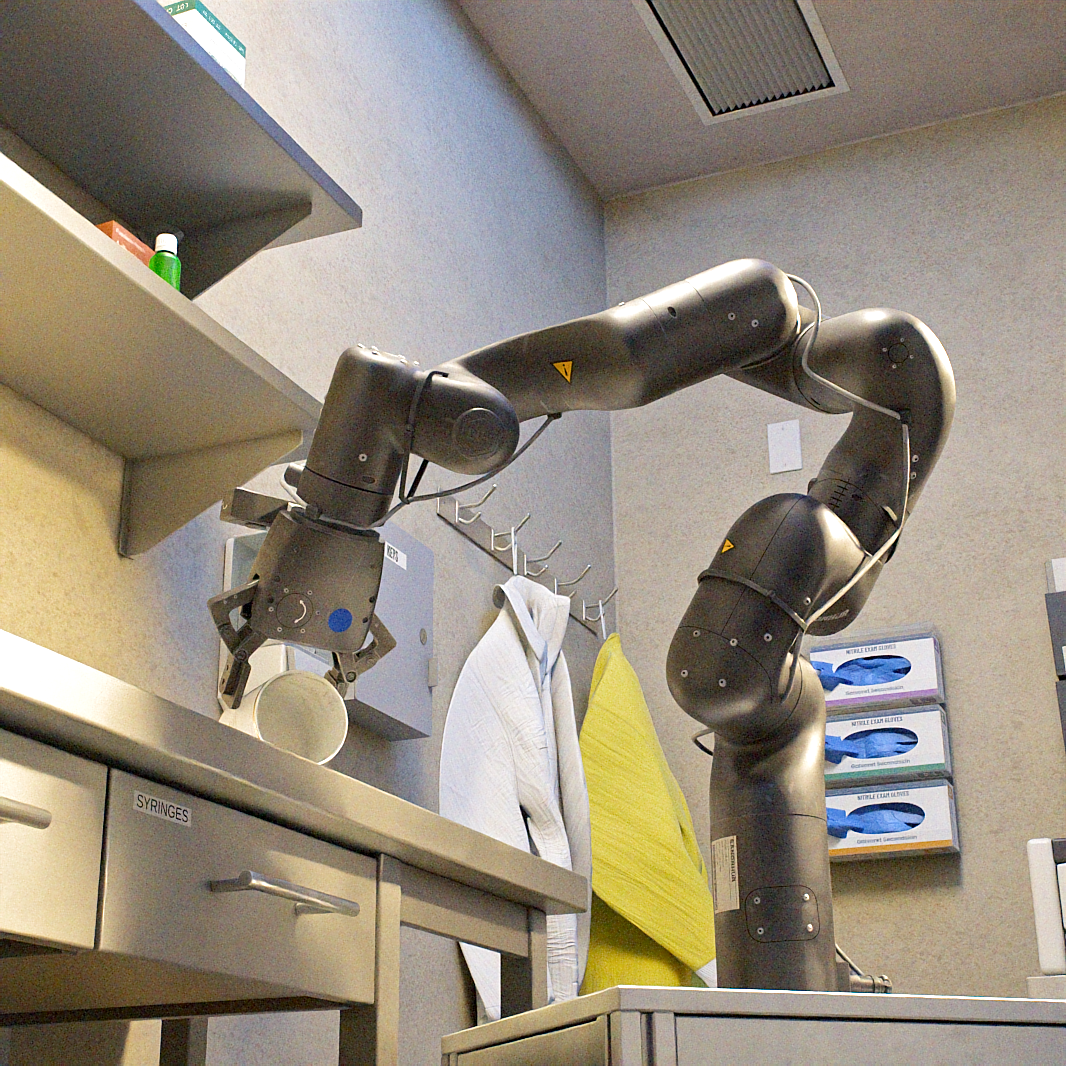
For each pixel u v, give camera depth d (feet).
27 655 3.469
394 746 8.874
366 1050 4.783
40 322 5.956
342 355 4.564
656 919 10.340
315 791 4.436
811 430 12.199
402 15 10.396
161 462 7.027
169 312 5.898
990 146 12.370
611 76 12.062
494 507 10.566
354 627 4.695
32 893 3.562
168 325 5.985
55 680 3.539
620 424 12.821
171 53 6.235
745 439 12.378
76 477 6.742
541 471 11.393
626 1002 3.755
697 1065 3.768
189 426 6.763
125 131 6.685
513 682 9.847
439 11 10.953
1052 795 10.754
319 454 4.558
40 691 3.490
